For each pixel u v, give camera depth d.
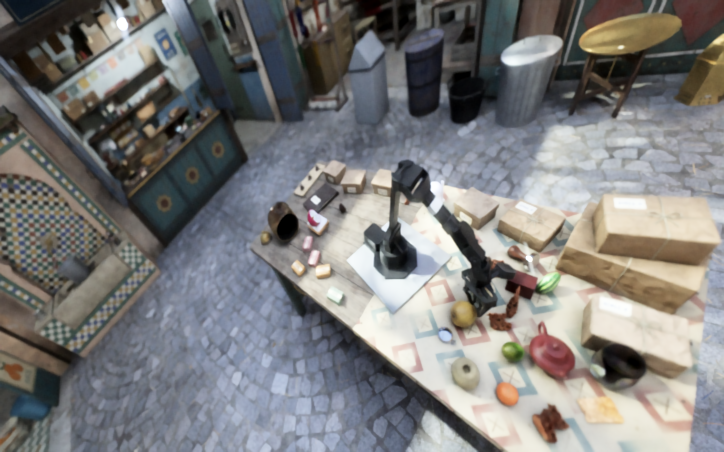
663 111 1.860
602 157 1.855
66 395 2.927
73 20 2.913
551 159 2.022
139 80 4.859
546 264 0.905
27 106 2.618
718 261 1.295
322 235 1.479
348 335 1.903
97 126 4.613
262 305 2.439
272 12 3.907
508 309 0.866
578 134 2.047
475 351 0.848
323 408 1.689
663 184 1.593
